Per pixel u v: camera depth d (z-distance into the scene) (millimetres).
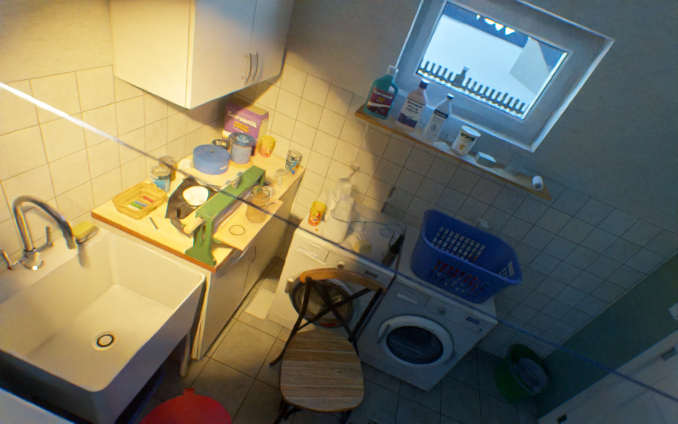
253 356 2116
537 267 2260
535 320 2491
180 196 1675
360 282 1740
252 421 1839
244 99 2173
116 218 1467
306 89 2037
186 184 1753
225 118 2123
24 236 1140
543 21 1679
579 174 1891
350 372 1750
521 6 1671
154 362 1330
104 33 1173
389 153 2112
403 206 2280
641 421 1773
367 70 1893
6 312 1128
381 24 1759
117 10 1143
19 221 1100
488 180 2041
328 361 1757
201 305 1611
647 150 1747
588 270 2178
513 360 2678
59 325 1371
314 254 1901
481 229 2150
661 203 1861
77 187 1340
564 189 1956
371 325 2094
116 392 1115
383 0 1702
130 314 1519
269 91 2102
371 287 1734
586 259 2142
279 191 2015
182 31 1123
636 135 1725
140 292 1596
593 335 2301
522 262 2270
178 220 1515
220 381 1942
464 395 2396
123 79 1276
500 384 2509
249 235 1444
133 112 1450
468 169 2037
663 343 1820
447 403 2305
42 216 1246
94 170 1384
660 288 1984
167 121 1688
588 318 2365
